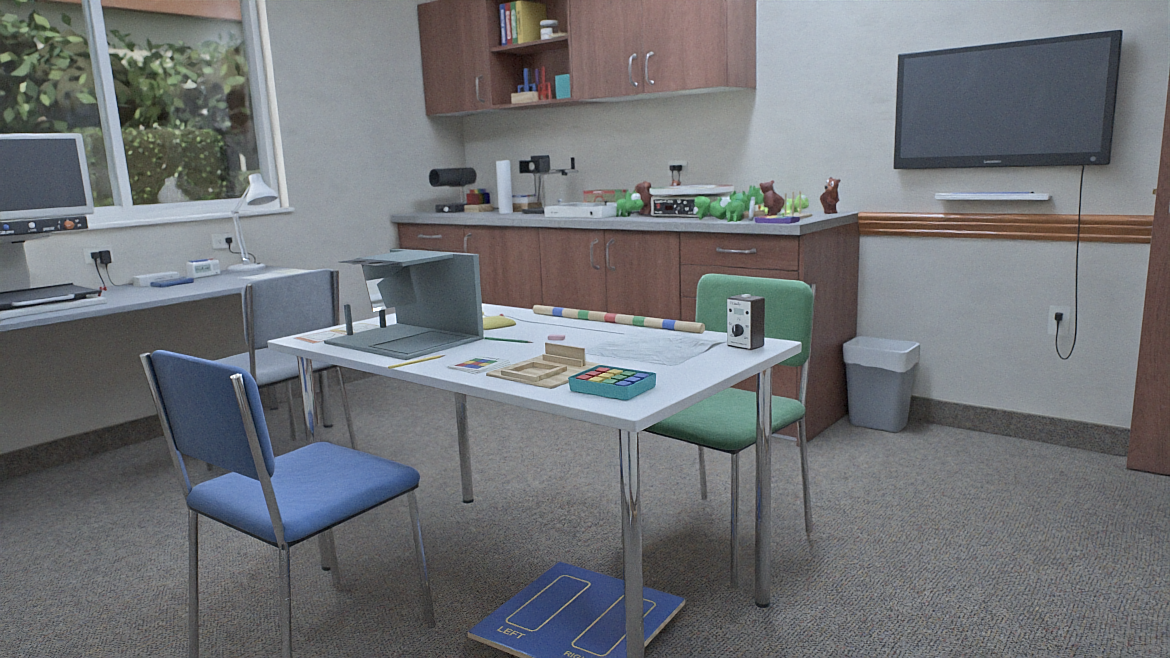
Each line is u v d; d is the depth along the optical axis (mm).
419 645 2040
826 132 3542
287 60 4048
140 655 2048
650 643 2007
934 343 3418
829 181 3405
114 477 3261
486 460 3273
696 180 4005
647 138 4142
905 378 3333
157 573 2464
